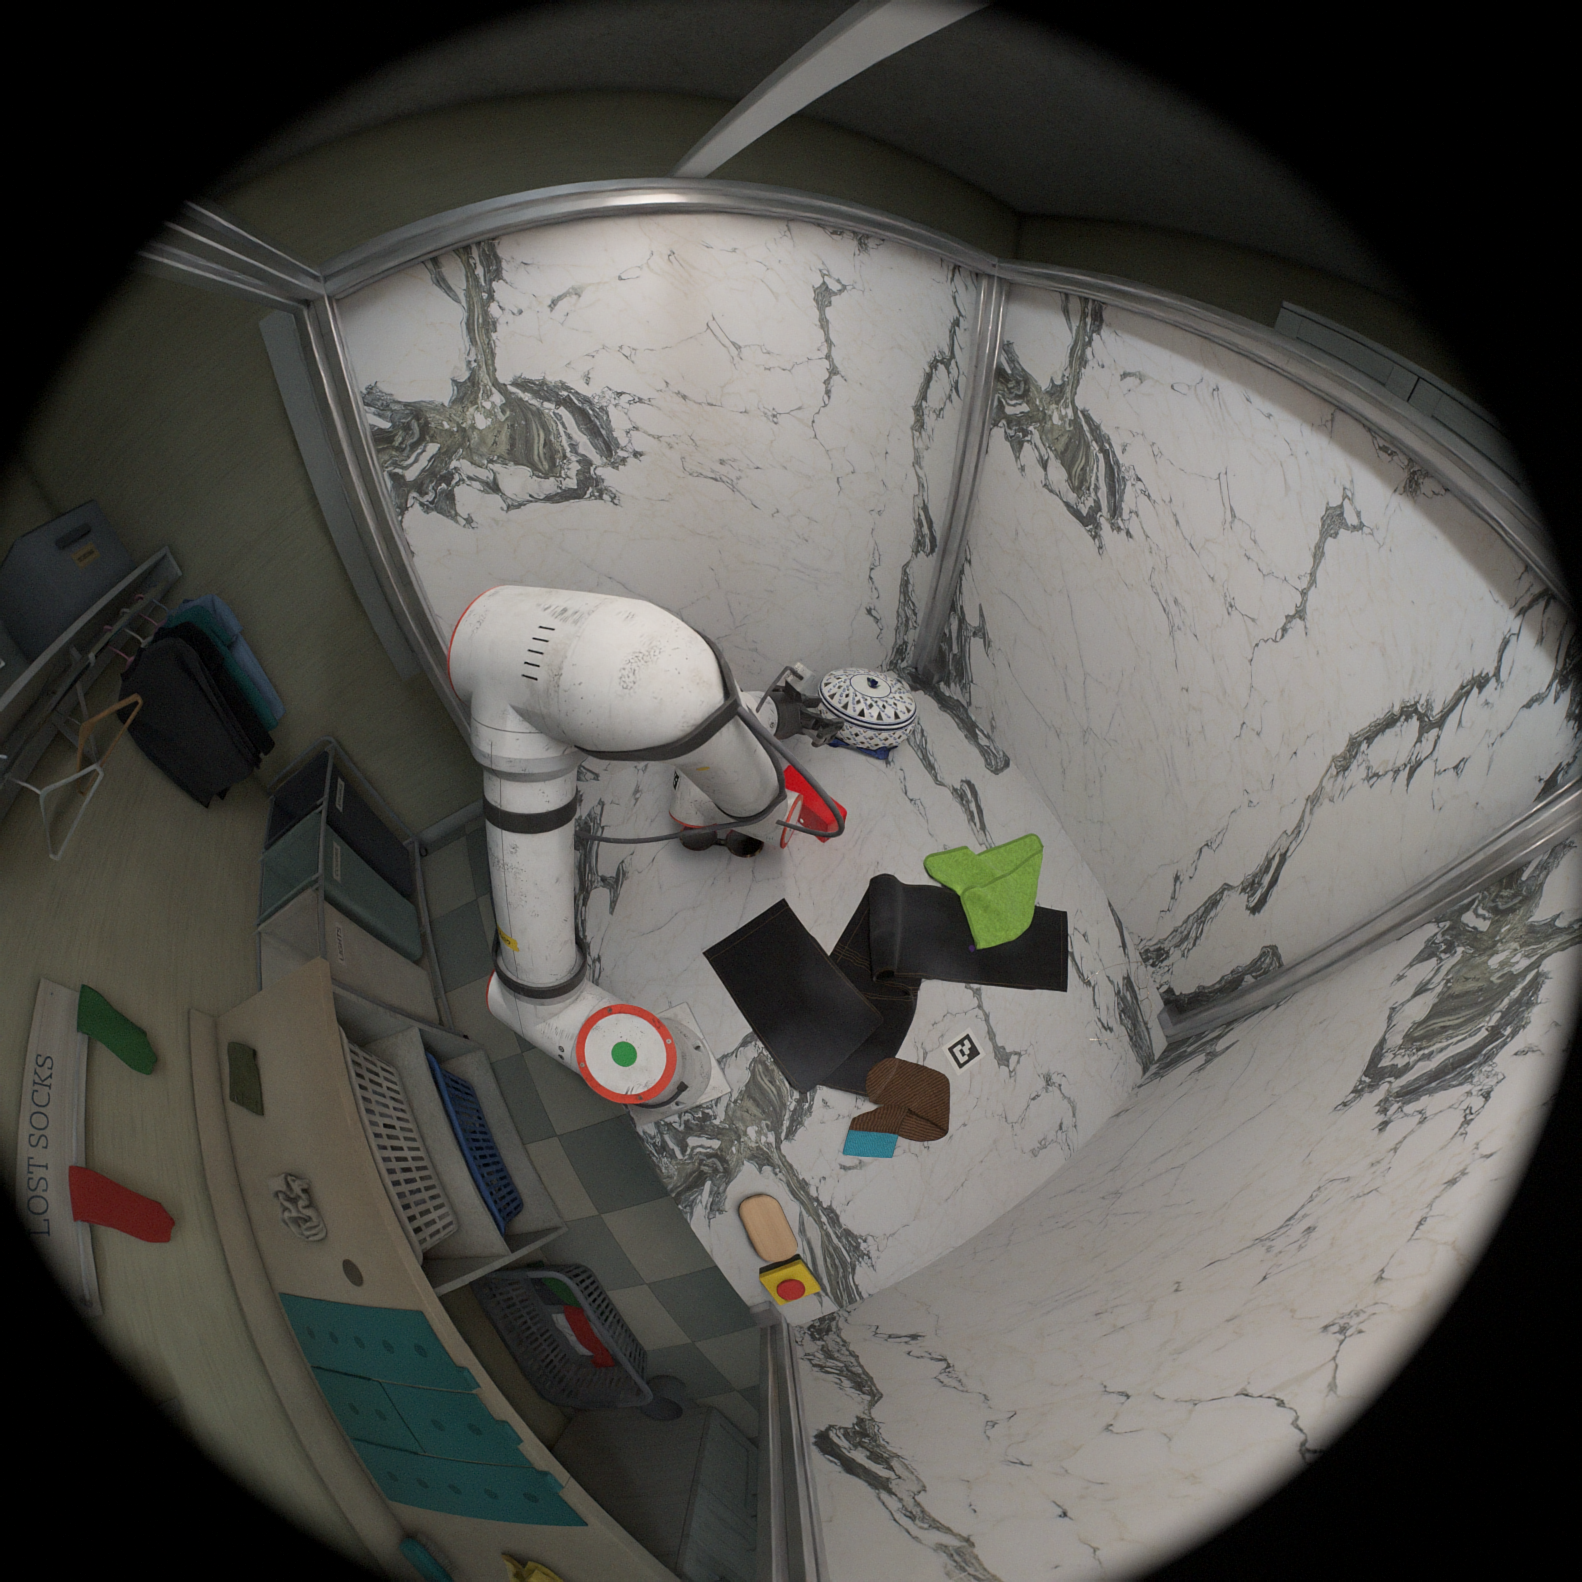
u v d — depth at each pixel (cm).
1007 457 56.1
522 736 33.8
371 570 74.4
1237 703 37.9
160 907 34.2
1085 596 59.1
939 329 37.8
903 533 76.1
